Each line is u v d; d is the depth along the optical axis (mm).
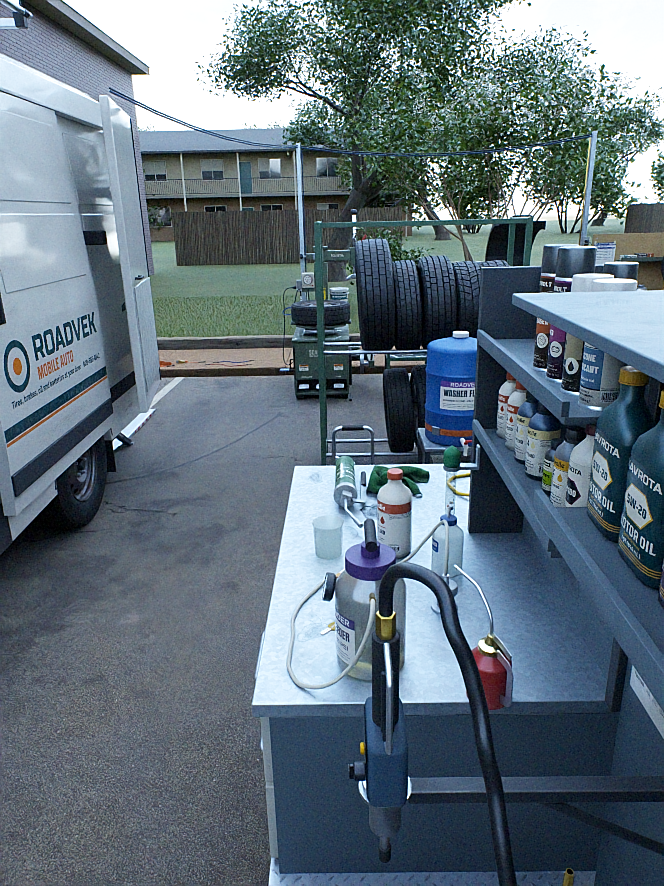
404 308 4115
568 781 831
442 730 1178
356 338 8450
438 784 830
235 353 8200
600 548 872
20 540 3742
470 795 820
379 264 4034
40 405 3082
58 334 3289
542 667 1239
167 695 2505
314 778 1217
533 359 1360
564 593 1423
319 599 1471
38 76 3408
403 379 4426
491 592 1484
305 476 2163
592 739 1183
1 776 2160
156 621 2964
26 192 3052
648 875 1029
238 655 2723
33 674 2638
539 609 1418
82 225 3850
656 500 744
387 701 702
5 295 2798
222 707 2438
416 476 2127
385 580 720
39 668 2673
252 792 2078
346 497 1887
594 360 989
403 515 1598
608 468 870
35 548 3647
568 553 839
